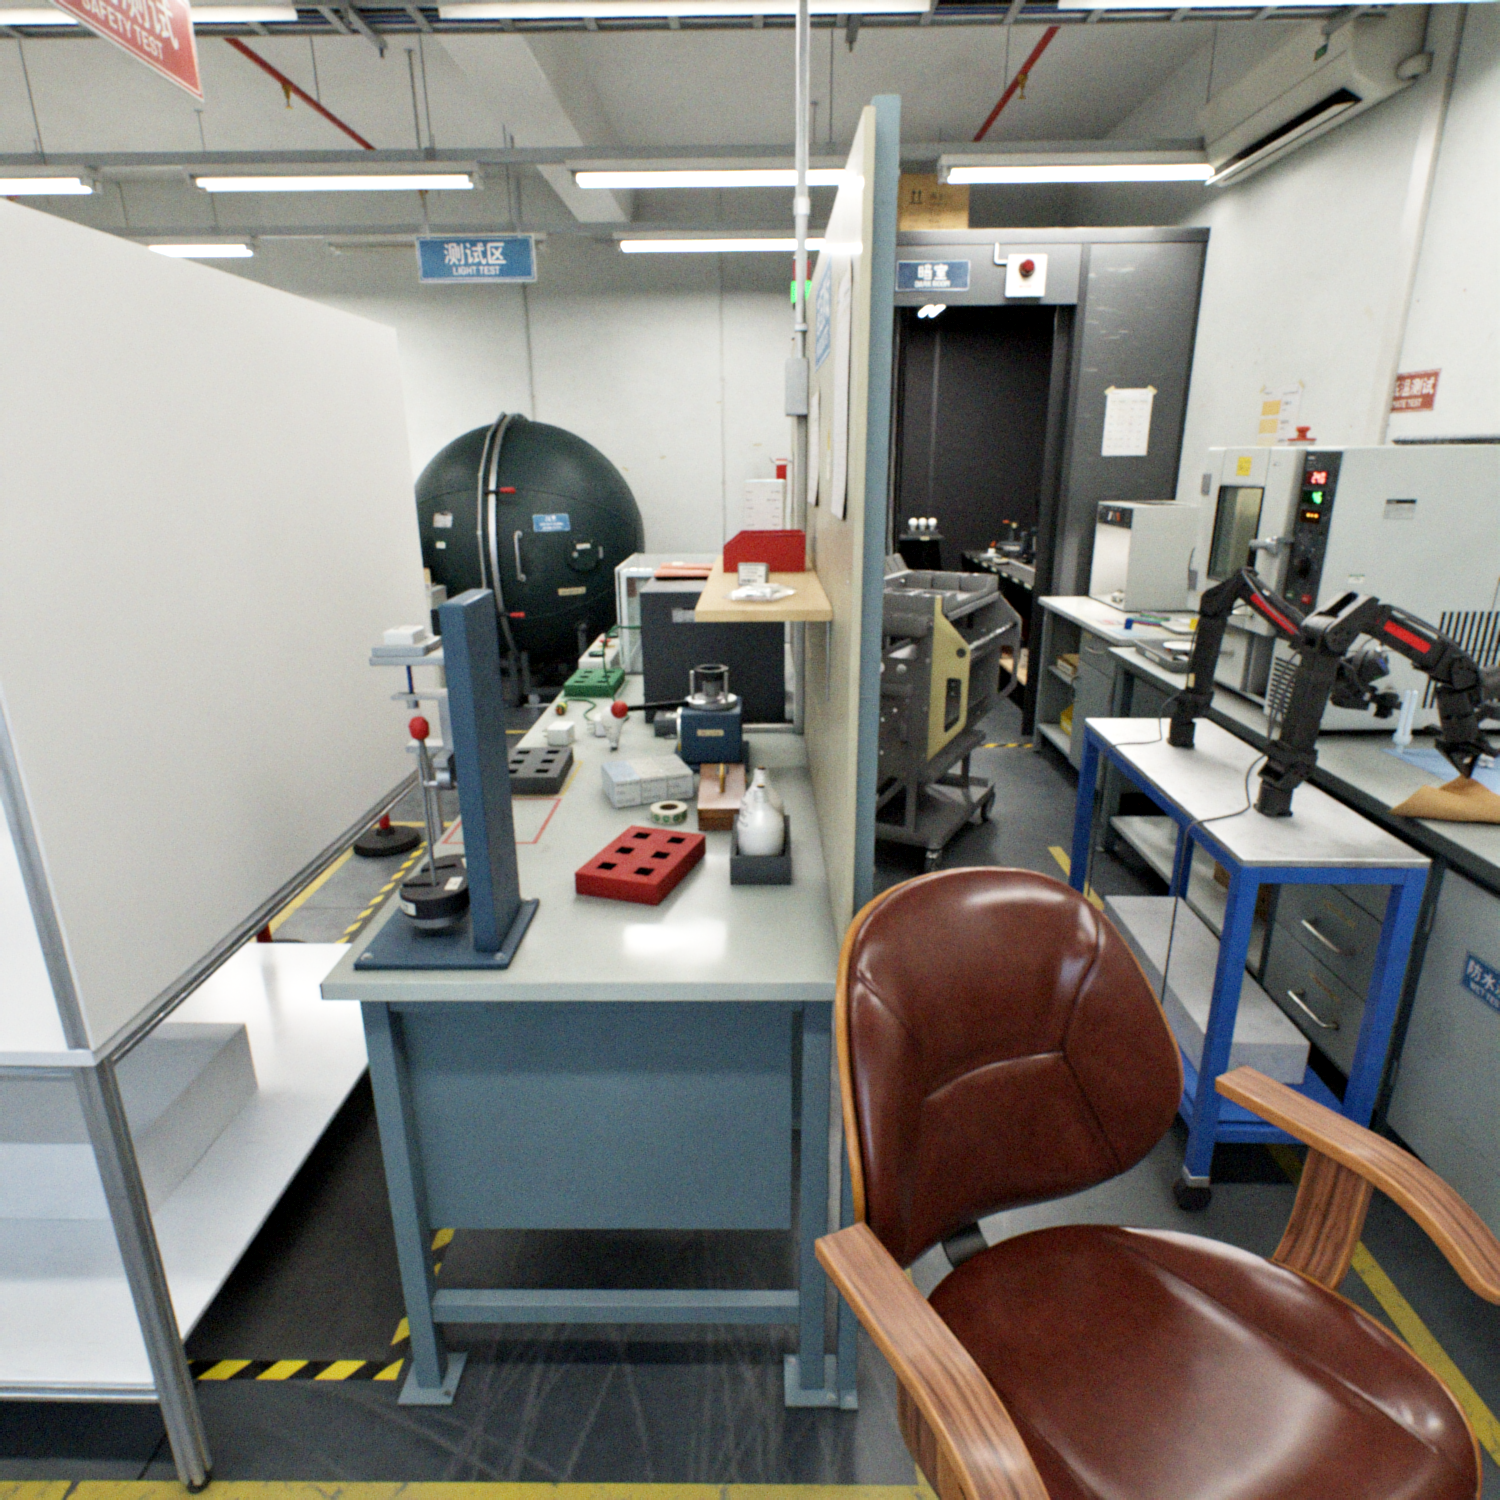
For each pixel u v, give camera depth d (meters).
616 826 1.828
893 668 3.313
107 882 1.184
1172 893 2.679
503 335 6.487
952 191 4.302
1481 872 1.662
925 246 4.235
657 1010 1.343
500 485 5.253
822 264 1.625
